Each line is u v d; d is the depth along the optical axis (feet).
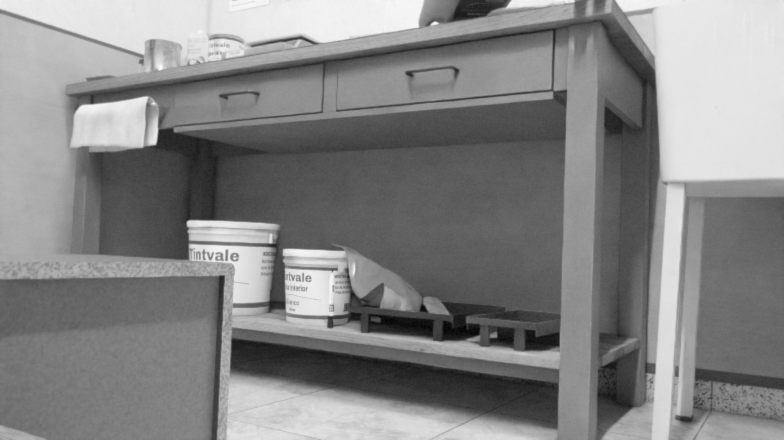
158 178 8.145
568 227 4.235
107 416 2.335
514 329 5.012
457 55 4.742
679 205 4.184
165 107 6.315
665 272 4.206
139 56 7.891
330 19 7.730
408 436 4.330
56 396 2.174
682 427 4.837
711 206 5.513
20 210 6.708
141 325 2.451
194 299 2.663
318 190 7.684
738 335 5.358
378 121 5.371
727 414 5.306
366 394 5.529
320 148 6.968
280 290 7.901
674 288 4.173
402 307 5.122
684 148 4.130
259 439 4.137
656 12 4.244
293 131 5.994
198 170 8.312
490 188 6.560
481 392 5.783
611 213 5.935
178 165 8.405
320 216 7.648
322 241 7.613
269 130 5.990
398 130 5.741
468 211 6.671
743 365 5.328
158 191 8.147
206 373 2.721
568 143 4.265
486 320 4.613
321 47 5.246
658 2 5.824
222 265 2.746
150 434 2.490
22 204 6.724
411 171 7.044
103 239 7.511
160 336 2.524
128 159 7.779
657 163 5.754
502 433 4.490
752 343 5.303
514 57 4.513
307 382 5.923
